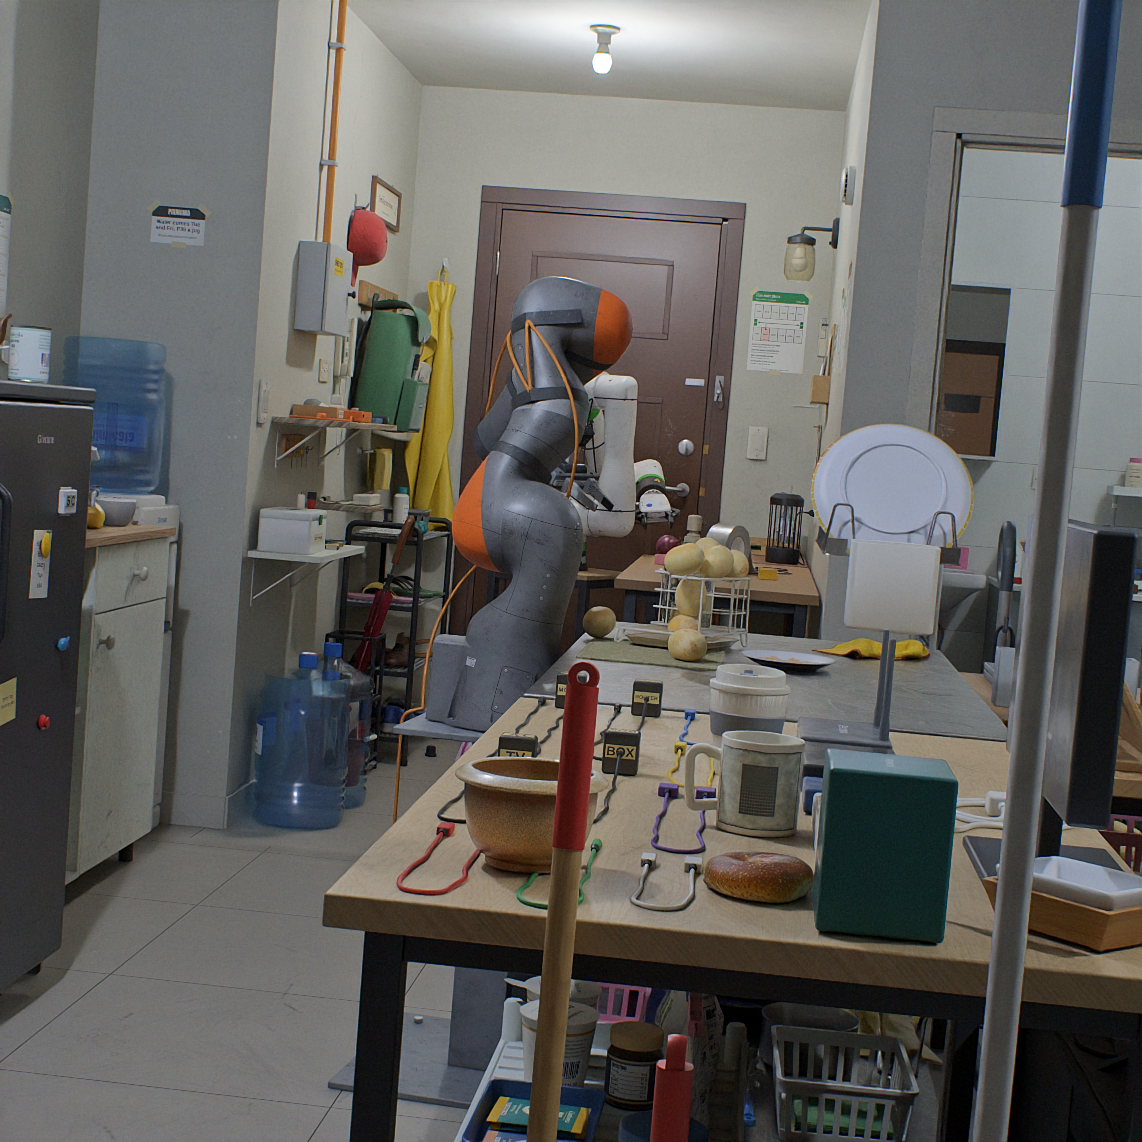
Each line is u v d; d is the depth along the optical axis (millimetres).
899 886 1480
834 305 6376
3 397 3439
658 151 7161
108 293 5266
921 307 4836
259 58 5179
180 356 5257
